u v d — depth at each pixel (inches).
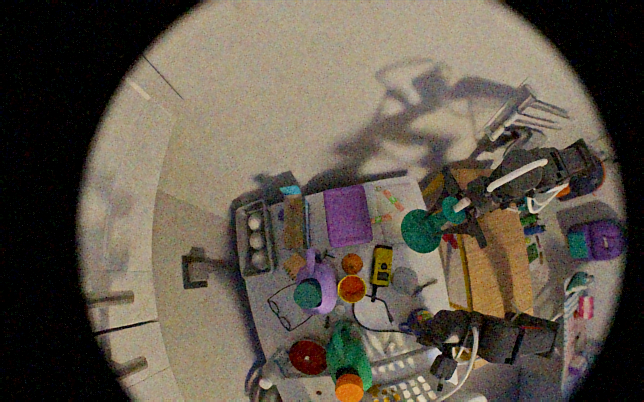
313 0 4.10
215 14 3.17
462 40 6.44
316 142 16.58
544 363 37.25
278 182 22.32
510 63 7.33
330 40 6.61
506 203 18.52
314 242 24.01
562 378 20.61
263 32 5.08
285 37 5.77
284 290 22.79
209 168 14.38
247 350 23.23
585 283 23.42
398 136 18.14
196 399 10.06
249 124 11.43
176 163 11.37
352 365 12.61
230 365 17.90
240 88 8.00
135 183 4.09
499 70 8.30
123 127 3.19
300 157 18.40
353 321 21.41
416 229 13.44
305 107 11.70
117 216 3.25
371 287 22.95
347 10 4.90
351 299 19.12
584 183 21.37
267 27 4.88
